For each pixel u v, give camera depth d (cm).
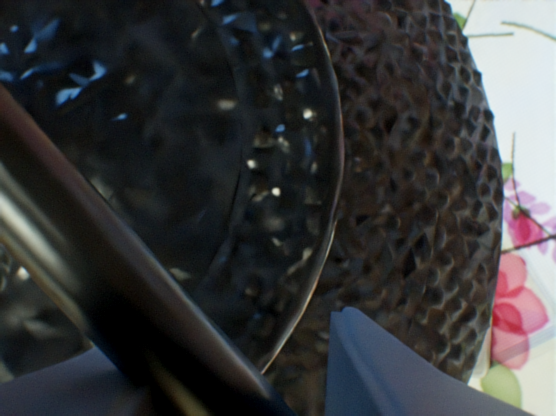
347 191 15.3
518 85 47.2
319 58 14.6
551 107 46.7
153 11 14.9
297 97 14.5
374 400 9.2
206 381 9.3
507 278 49.2
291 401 15.2
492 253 17.0
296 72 14.6
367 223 15.4
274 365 15.0
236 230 14.2
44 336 14.3
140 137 14.6
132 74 14.7
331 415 11.8
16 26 14.9
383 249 15.5
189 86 14.6
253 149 14.4
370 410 9.4
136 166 14.5
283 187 14.3
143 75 14.7
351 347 10.9
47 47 14.8
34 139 8.9
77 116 14.6
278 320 14.1
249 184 14.3
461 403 9.0
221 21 14.7
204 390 9.3
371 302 15.5
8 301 14.4
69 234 8.9
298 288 14.2
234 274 14.2
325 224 14.3
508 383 50.1
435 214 16.0
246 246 14.2
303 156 14.4
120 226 9.1
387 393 9.3
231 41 14.7
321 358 15.2
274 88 14.5
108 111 14.6
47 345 14.3
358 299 15.3
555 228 47.6
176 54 14.7
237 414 9.5
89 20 14.8
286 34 14.7
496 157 17.4
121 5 14.9
